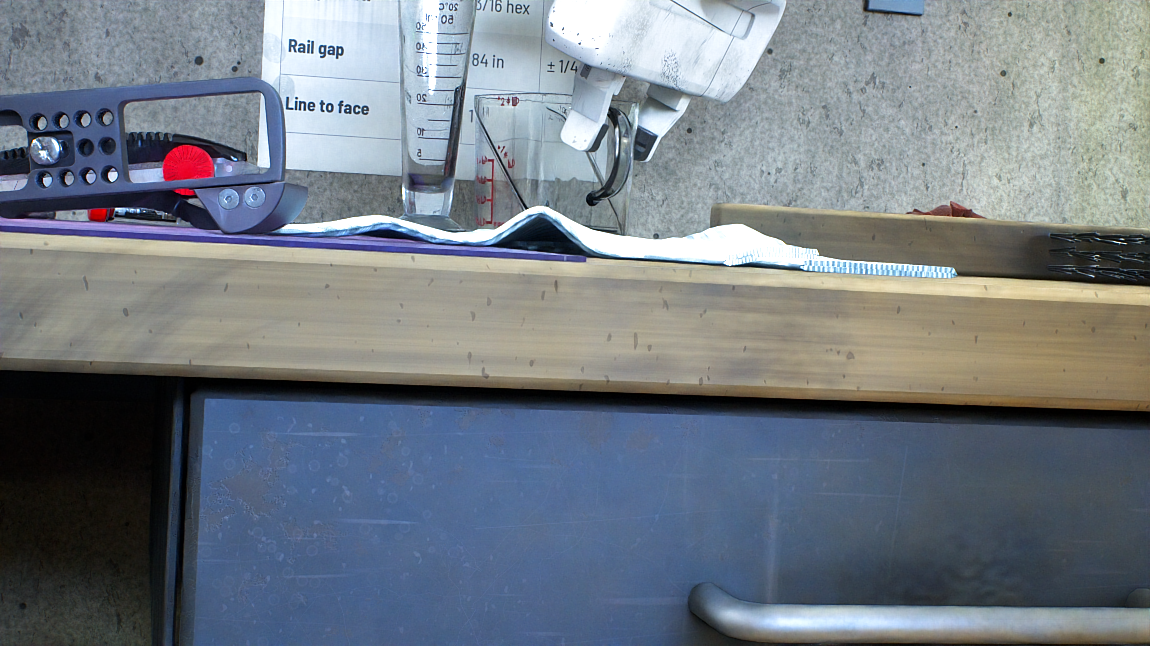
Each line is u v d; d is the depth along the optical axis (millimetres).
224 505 574
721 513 611
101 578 1125
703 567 610
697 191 1195
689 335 584
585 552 601
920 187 1230
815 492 618
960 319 604
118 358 545
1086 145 1255
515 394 601
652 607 607
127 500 1126
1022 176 1246
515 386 575
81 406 1116
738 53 1053
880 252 844
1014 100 1241
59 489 1116
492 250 640
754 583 615
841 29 1211
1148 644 649
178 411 589
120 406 1122
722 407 611
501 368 571
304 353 557
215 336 551
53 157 663
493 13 1157
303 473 579
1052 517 638
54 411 1113
